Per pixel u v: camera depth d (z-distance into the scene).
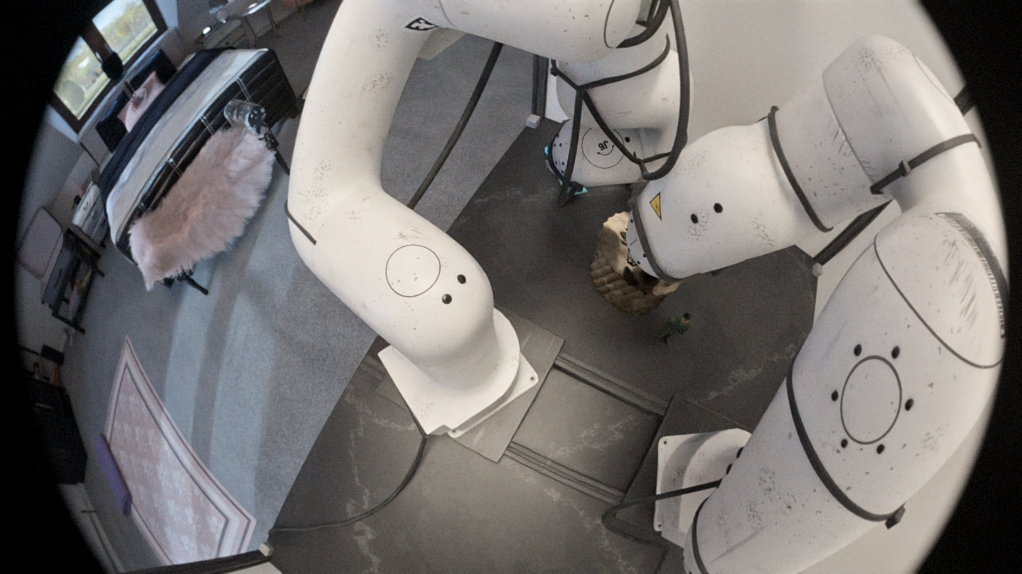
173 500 1.034
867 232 0.387
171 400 1.279
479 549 0.400
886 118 0.073
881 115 0.076
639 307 0.494
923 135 0.055
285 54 2.409
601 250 0.474
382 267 0.212
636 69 0.234
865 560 0.119
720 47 0.367
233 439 1.242
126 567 0.648
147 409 1.229
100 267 1.636
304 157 0.214
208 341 1.420
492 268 0.552
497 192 0.605
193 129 1.280
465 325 0.219
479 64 2.105
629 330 0.514
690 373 0.487
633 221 0.286
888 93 0.066
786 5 0.239
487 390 0.386
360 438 0.458
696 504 0.327
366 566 0.380
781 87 0.354
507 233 0.575
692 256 0.221
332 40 0.175
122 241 1.042
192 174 1.278
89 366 1.269
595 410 0.472
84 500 0.720
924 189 0.065
